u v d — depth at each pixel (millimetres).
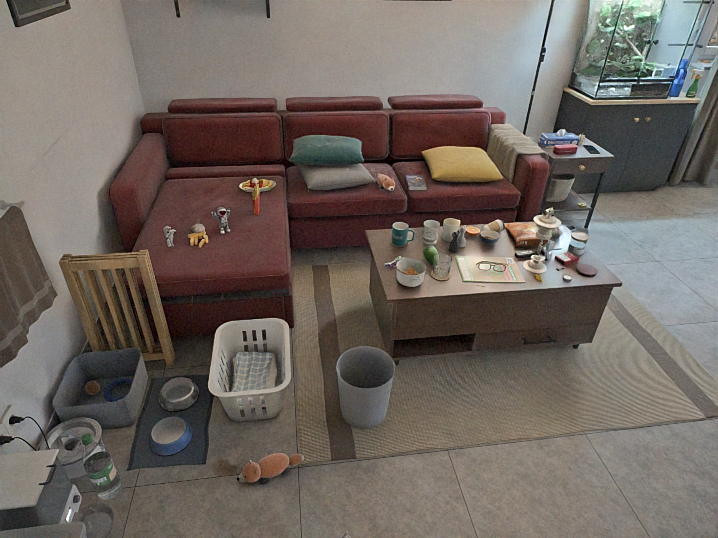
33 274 1755
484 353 2448
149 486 1820
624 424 2105
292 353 2423
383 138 3393
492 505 1793
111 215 2787
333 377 2288
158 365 2331
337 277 2966
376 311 2551
